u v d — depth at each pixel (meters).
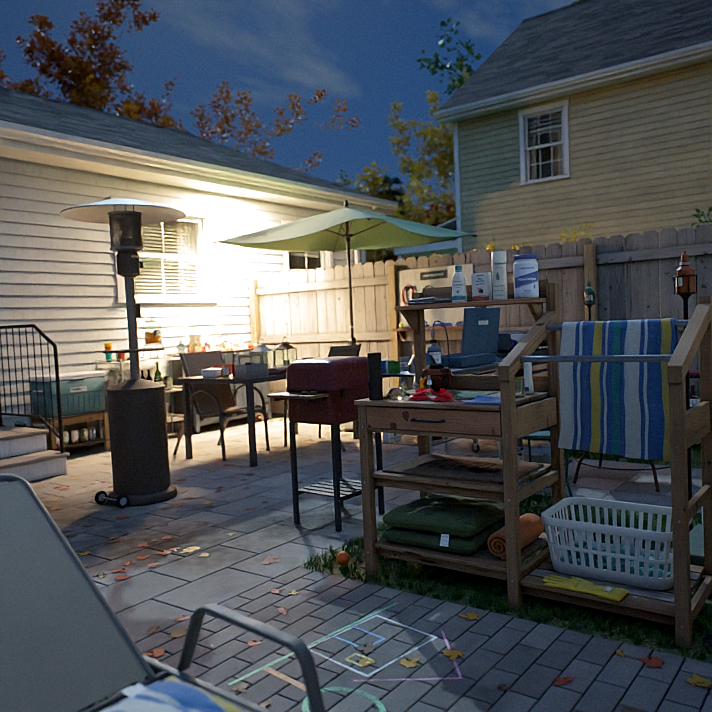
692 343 2.452
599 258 6.415
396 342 7.740
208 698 1.364
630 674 2.236
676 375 2.339
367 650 2.462
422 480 2.994
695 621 2.550
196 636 1.694
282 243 7.845
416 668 2.328
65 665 1.610
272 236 7.139
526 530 2.990
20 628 1.639
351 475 5.305
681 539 2.375
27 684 1.540
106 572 3.392
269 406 8.724
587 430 2.906
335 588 3.057
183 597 3.038
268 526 4.052
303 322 8.647
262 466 5.805
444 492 2.966
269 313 8.977
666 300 6.140
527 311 6.902
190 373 6.478
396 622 2.679
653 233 6.164
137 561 3.547
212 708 1.336
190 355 6.556
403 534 3.117
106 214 4.986
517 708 2.068
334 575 3.223
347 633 2.610
